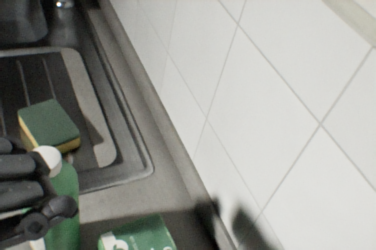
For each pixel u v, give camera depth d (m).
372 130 0.268
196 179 0.557
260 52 0.370
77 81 0.719
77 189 0.395
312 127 0.322
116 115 0.676
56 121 0.605
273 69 0.356
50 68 0.735
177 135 0.608
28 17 1.041
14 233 0.237
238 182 0.458
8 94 0.668
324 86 0.301
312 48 0.306
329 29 0.286
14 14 1.042
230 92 0.436
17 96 0.669
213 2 0.435
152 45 0.647
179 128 0.603
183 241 0.540
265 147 0.391
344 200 0.305
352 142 0.286
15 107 0.651
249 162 0.426
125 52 0.779
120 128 0.657
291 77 0.335
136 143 0.640
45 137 0.579
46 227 0.245
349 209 0.301
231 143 0.456
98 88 0.714
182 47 0.535
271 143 0.381
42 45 0.766
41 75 0.717
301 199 0.354
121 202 0.562
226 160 0.476
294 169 0.355
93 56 0.775
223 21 0.422
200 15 0.469
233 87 0.428
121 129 0.656
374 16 0.237
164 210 0.567
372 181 0.276
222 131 0.471
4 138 0.281
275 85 0.358
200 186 0.550
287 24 0.328
